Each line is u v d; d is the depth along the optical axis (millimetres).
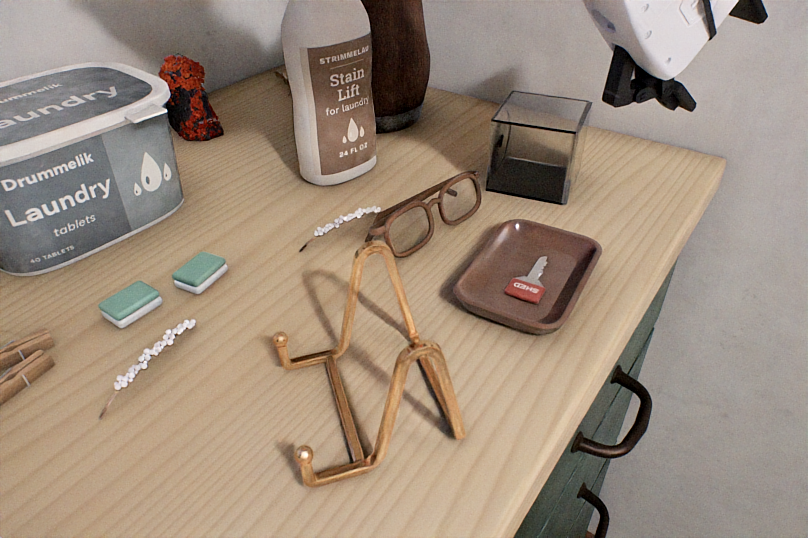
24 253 465
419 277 472
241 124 718
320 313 440
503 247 489
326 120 549
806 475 772
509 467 333
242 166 630
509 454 340
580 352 404
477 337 417
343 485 325
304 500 318
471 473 330
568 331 420
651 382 848
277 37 877
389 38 619
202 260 472
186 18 747
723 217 668
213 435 353
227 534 304
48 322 436
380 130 686
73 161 456
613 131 688
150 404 373
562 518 647
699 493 900
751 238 661
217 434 354
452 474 330
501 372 390
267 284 468
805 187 603
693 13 386
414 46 640
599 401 554
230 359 403
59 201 461
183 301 453
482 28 729
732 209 658
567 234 488
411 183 595
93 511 315
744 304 705
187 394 379
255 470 334
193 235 525
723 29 576
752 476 825
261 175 613
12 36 597
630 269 477
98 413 368
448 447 344
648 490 964
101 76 534
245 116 737
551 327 399
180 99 656
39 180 443
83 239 491
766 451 790
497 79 752
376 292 458
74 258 492
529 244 497
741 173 633
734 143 622
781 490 808
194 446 347
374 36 615
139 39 706
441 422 358
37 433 356
